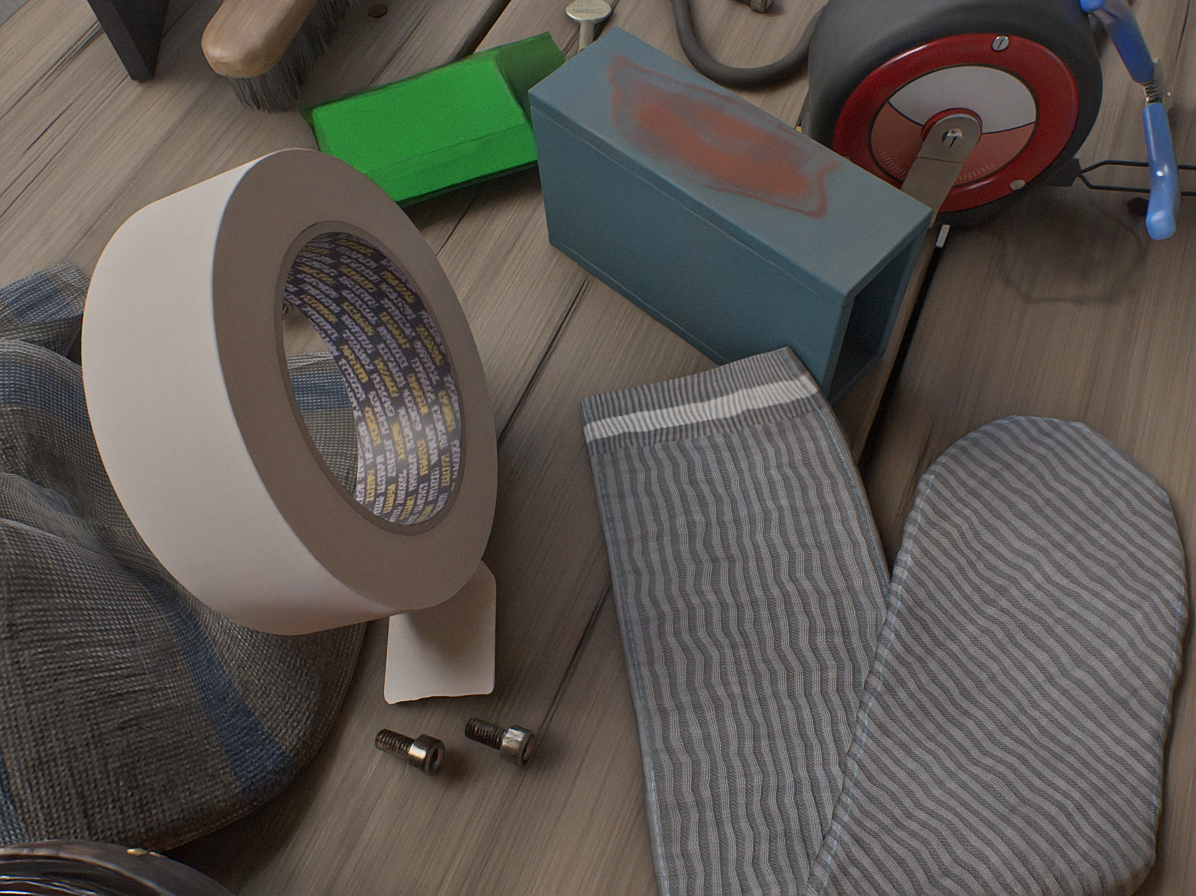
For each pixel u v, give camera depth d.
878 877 0.227
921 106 0.307
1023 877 0.233
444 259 0.362
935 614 0.281
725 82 0.396
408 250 0.281
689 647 0.279
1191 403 0.318
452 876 0.258
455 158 0.365
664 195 0.287
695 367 0.333
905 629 0.276
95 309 0.213
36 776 0.234
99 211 0.382
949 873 0.231
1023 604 0.283
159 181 0.389
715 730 0.268
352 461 0.313
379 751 0.275
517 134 0.369
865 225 0.269
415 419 0.293
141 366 0.204
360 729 0.279
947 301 0.342
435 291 0.291
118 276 0.214
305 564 0.212
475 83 0.381
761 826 0.254
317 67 0.417
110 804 0.240
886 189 0.275
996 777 0.251
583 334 0.342
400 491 0.282
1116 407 0.318
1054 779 0.253
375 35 0.426
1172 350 0.328
